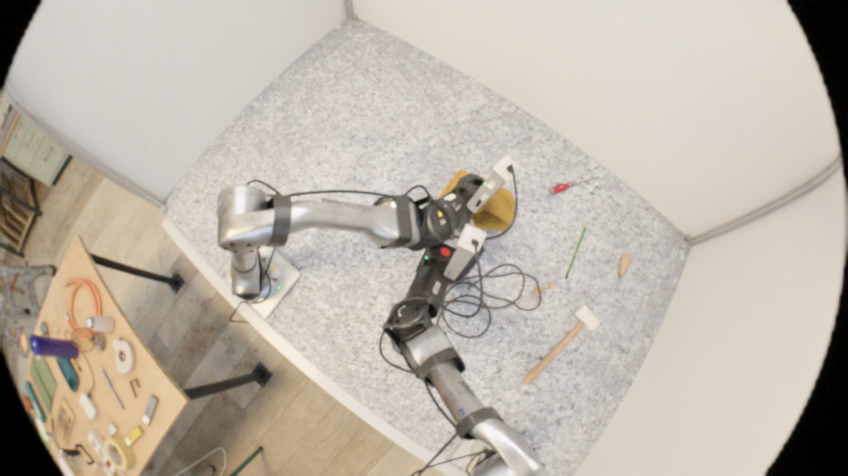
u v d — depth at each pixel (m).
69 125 0.472
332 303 0.814
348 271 0.837
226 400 1.433
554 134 0.963
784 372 0.294
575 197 0.906
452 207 0.609
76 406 0.716
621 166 0.882
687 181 0.733
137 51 0.540
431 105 0.981
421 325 0.538
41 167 1.517
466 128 0.960
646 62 0.581
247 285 0.673
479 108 0.982
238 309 0.804
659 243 0.871
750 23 0.325
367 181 0.907
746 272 0.558
